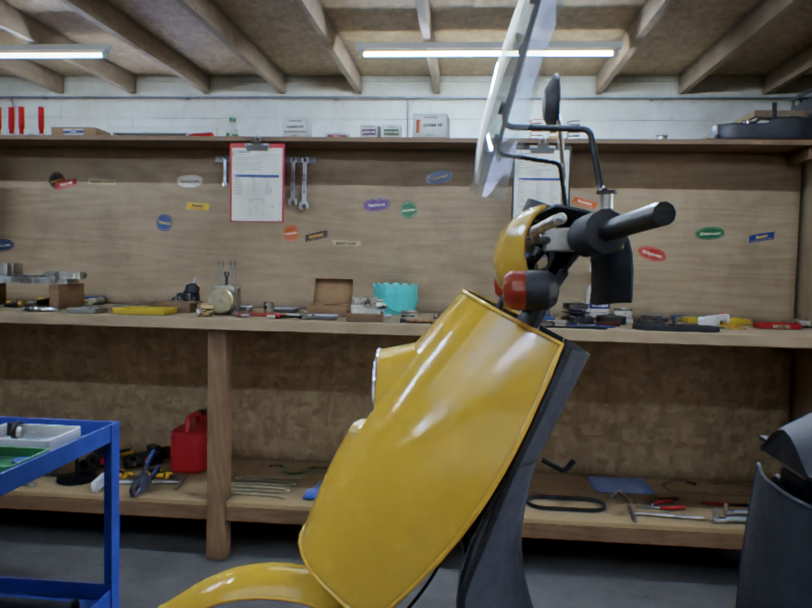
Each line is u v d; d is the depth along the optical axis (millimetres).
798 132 2783
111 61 5328
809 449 905
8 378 3320
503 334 850
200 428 3028
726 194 2986
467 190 3082
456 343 878
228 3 4062
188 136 2967
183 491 2746
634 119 5409
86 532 2888
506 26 4348
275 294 3184
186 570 2558
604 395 3076
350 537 872
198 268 3210
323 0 3982
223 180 3157
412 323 2543
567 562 2701
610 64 4852
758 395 3017
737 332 2473
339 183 3131
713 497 2817
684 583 2543
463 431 821
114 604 1370
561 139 1179
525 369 824
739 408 3027
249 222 3177
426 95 5541
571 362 847
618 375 3066
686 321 2835
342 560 876
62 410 3304
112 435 1344
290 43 4787
